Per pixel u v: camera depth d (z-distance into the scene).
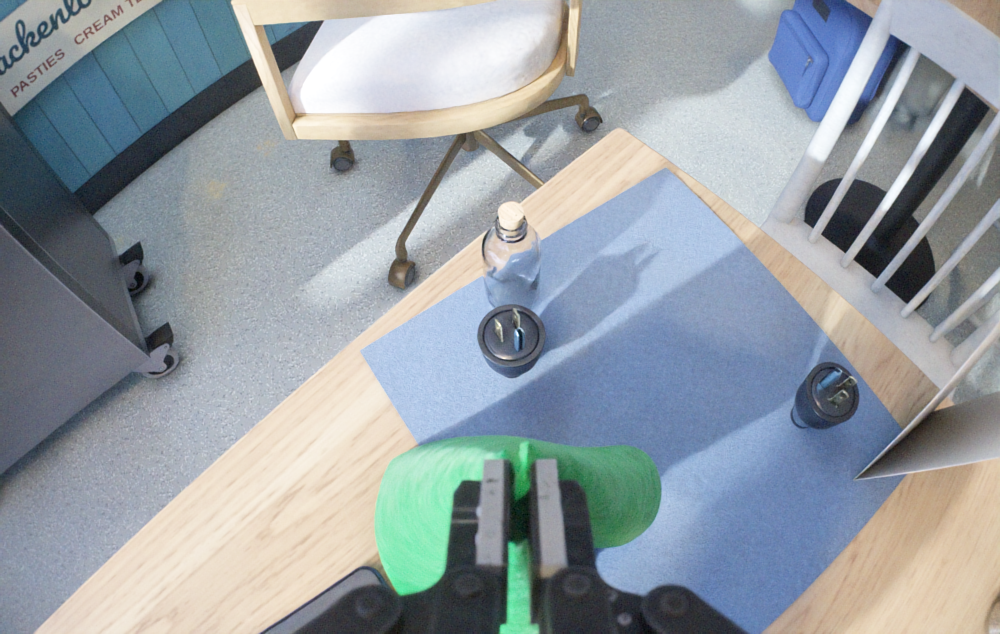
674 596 0.098
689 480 0.365
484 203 1.397
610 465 0.232
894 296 0.738
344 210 1.406
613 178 0.483
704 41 1.685
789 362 0.399
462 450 0.200
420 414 0.394
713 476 0.365
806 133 1.493
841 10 1.198
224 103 1.597
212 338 1.260
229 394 1.196
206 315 1.288
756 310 0.419
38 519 1.054
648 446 0.377
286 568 0.349
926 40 0.476
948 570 0.316
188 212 1.437
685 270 0.437
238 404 1.185
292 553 0.354
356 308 1.280
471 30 0.877
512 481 0.143
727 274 0.435
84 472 1.112
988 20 0.663
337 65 0.872
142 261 1.373
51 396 0.941
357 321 1.265
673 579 0.336
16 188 0.744
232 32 1.449
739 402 0.388
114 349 0.989
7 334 0.769
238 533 0.360
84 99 1.216
